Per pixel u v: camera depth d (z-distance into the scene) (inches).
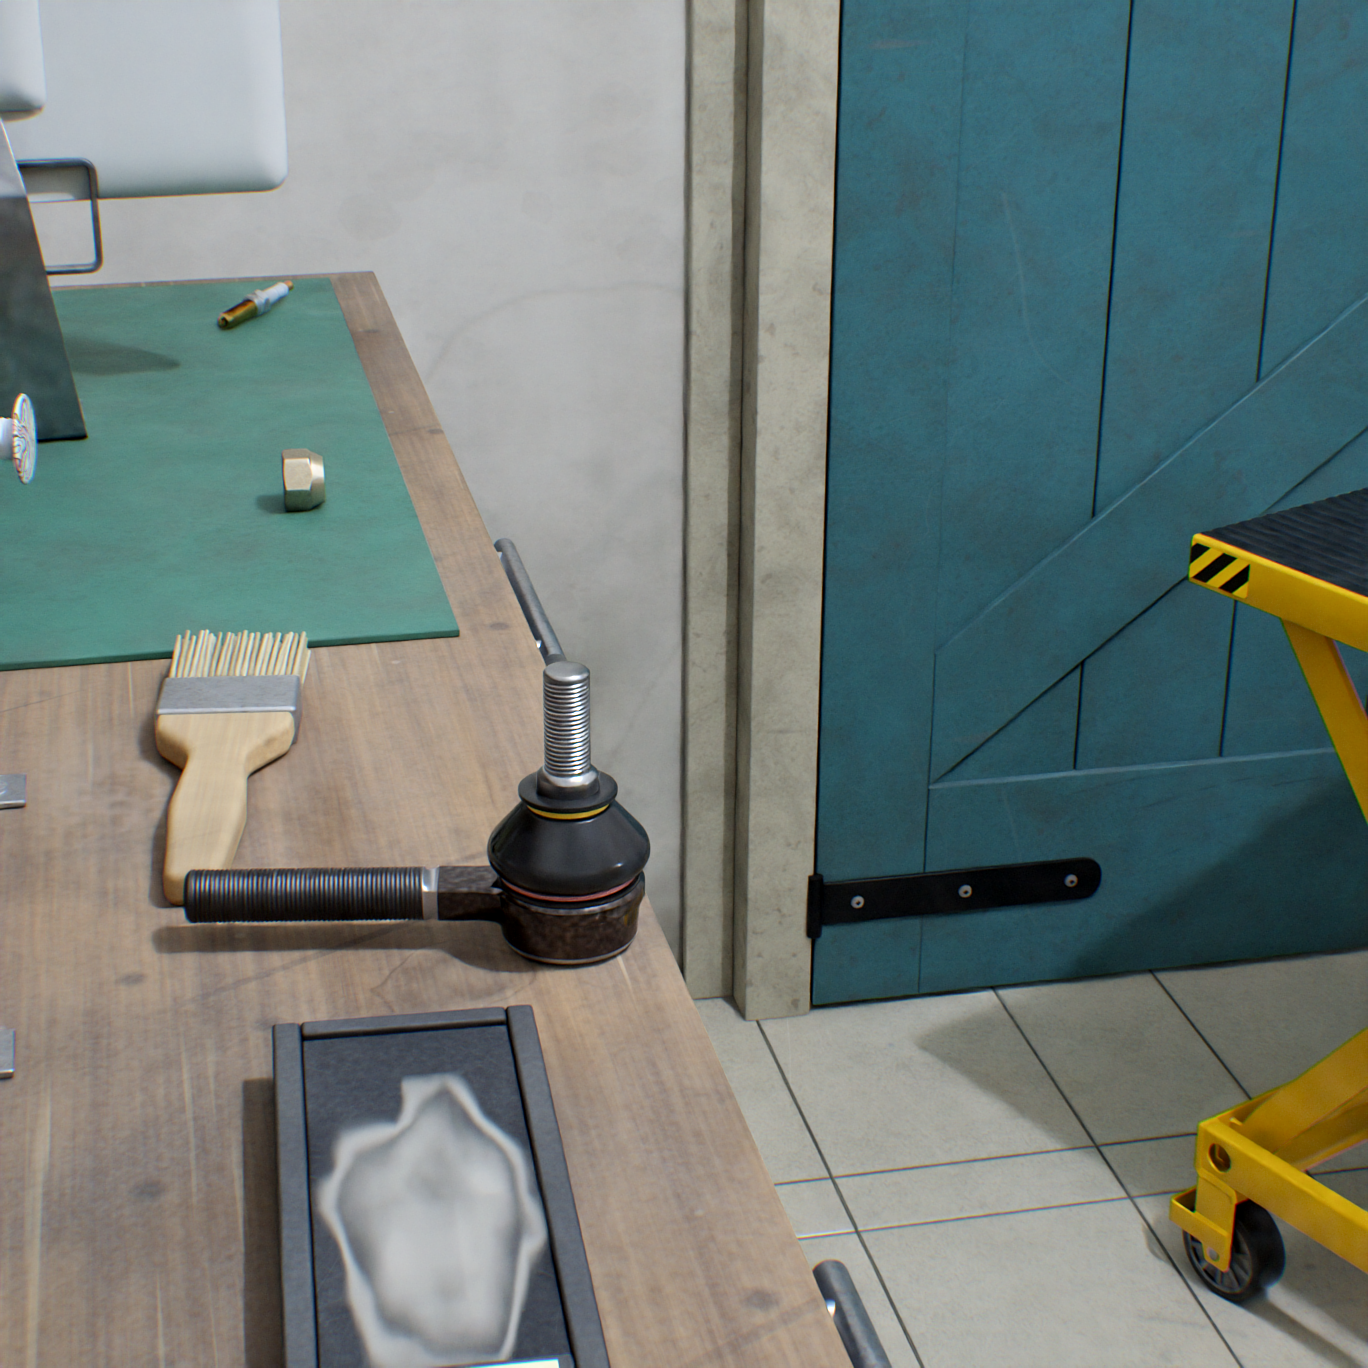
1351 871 97.36
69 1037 30.77
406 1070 28.73
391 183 81.75
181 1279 26.35
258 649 41.15
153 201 80.40
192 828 34.71
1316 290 87.85
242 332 59.69
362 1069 28.75
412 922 33.47
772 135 81.21
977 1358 76.20
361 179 81.50
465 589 44.72
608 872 31.77
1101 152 84.24
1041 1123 87.96
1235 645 92.76
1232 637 92.69
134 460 50.82
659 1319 25.76
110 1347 25.32
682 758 92.11
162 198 80.42
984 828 93.16
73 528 47.10
